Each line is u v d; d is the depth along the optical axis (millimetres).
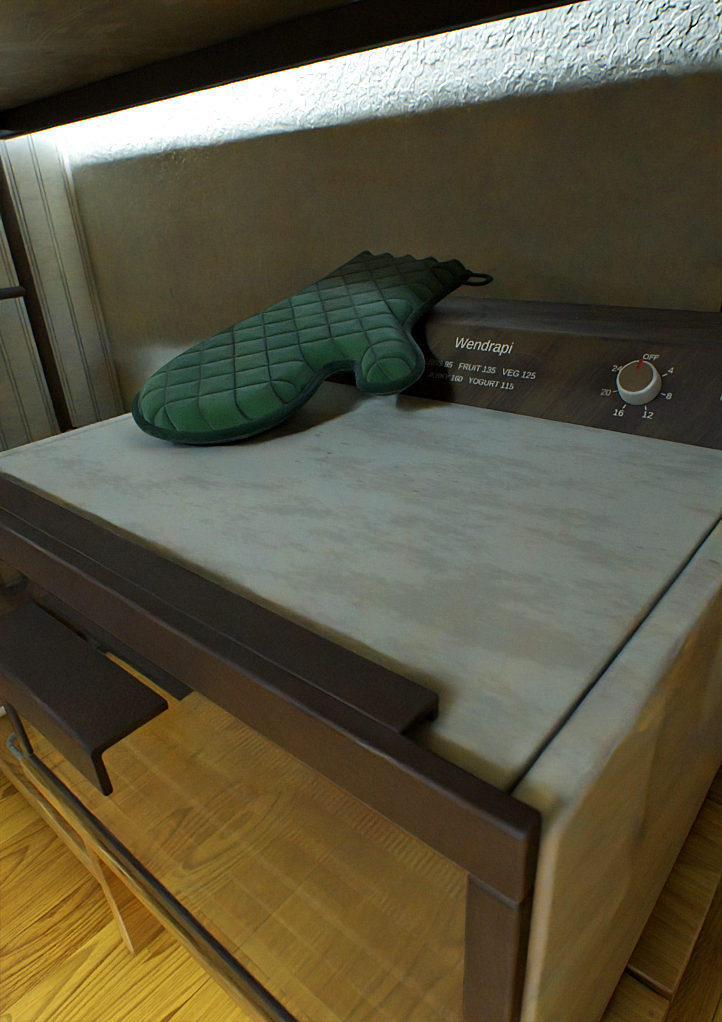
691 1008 584
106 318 1353
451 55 689
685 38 554
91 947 665
